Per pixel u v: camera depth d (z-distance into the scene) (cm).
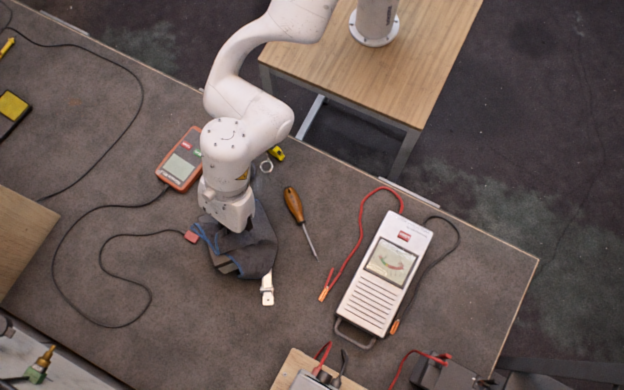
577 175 200.9
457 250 106.2
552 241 193.5
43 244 108.1
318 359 100.4
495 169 202.2
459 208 197.8
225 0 227.3
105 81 119.1
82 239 108.2
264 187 110.9
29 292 105.2
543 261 191.4
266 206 109.6
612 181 200.0
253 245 100.0
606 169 201.4
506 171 201.9
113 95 118.0
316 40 67.0
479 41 219.1
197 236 106.8
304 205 109.6
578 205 197.4
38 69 120.3
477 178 201.2
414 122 112.5
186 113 116.3
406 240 100.1
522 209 197.3
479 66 215.6
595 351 181.9
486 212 197.2
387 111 113.4
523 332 184.1
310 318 102.7
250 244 98.8
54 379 74.5
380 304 97.2
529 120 208.0
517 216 196.5
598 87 211.8
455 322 102.0
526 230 194.9
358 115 209.9
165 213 109.6
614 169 201.4
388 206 109.2
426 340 101.1
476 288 103.9
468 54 217.3
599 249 192.4
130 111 116.7
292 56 117.8
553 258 191.7
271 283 102.6
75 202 110.6
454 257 105.8
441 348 100.7
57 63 120.7
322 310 103.1
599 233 194.1
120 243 107.8
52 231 108.8
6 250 98.3
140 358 101.0
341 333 98.2
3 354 73.1
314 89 118.7
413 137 117.4
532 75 213.9
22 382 66.8
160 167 109.8
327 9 64.4
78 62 120.7
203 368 100.3
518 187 199.9
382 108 113.6
